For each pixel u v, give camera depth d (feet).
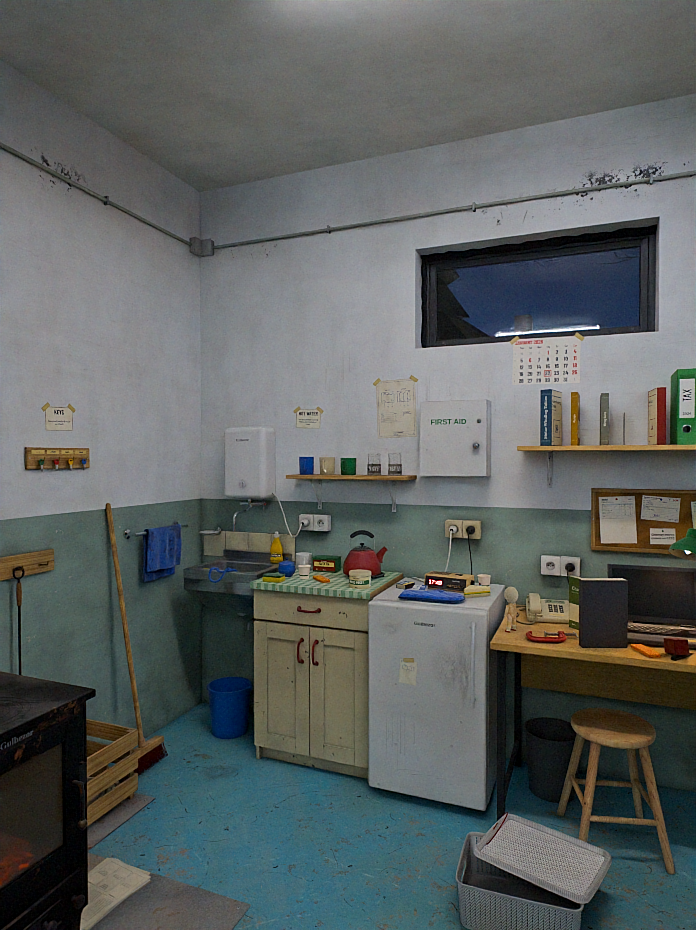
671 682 8.538
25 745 5.193
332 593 8.922
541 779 8.418
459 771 8.039
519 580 9.497
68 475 8.767
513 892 6.638
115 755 8.105
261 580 9.581
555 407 8.767
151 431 10.403
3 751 5.032
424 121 9.190
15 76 7.935
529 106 8.799
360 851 7.342
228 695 10.188
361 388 10.442
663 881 6.817
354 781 8.923
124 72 8.007
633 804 8.324
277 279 11.023
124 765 8.261
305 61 7.789
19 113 7.993
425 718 8.203
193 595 10.527
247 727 10.581
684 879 6.849
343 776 9.063
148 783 8.877
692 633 7.632
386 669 8.402
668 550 8.090
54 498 8.542
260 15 6.976
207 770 9.242
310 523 10.681
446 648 8.078
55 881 5.587
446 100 8.648
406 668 8.281
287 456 11.005
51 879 5.546
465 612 7.980
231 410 11.437
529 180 9.343
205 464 11.678
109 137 9.471
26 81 8.088
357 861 7.161
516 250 9.965
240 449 10.790
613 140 8.889
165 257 10.718
